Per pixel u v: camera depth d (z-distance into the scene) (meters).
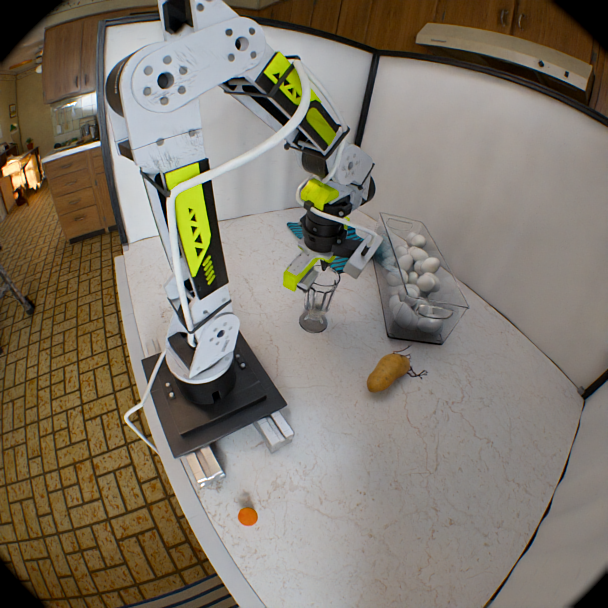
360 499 0.352
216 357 0.336
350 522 0.325
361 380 0.511
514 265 0.659
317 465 0.385
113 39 0.330
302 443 0.409
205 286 0.259
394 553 0.292
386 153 0.895
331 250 0.438
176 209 0.186
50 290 1.575
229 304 0.308
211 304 0.285
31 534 0.529
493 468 0.394
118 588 0.544
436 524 0.324
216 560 0.263
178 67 0.119
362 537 0.309
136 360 0.467
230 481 0.348
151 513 0.829
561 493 0.321
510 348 0.633
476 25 0.619
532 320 0.653
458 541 0.300
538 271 0.605
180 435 0.342
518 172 0.553
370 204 1.054
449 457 0.410
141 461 0.977
